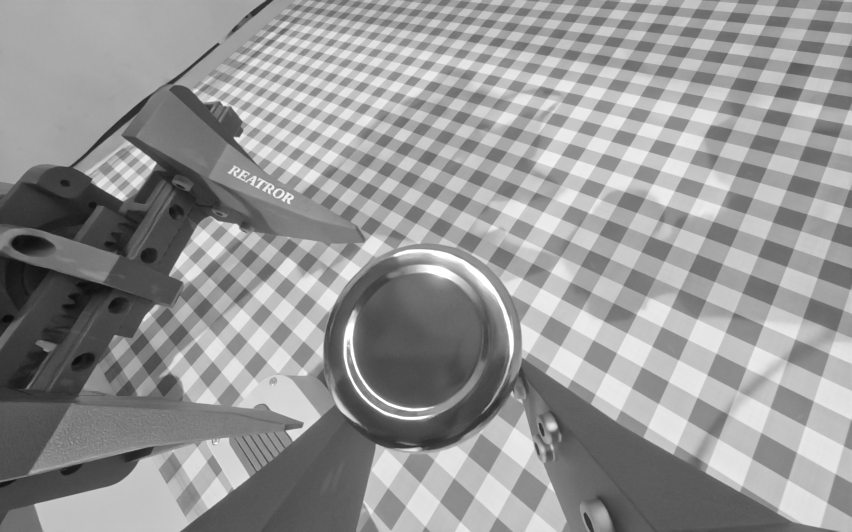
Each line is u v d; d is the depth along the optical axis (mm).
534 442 74
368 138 341
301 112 391
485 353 63
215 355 265
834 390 167
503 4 394
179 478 226
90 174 443
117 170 430
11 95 403
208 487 219
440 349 66
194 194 129
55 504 240
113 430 80
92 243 106
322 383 233
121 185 412
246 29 537
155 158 109
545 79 319
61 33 418
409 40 407
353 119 361
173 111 106
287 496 53
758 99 254
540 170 272
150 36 474
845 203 206
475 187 280
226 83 468
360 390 66
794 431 164
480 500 181
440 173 296
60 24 414
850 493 150
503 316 65
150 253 121
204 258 318
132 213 123
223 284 297
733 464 164
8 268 97
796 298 189
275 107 409
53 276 98
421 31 409
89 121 471
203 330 279
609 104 286
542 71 325
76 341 101
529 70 330
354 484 76
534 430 82
